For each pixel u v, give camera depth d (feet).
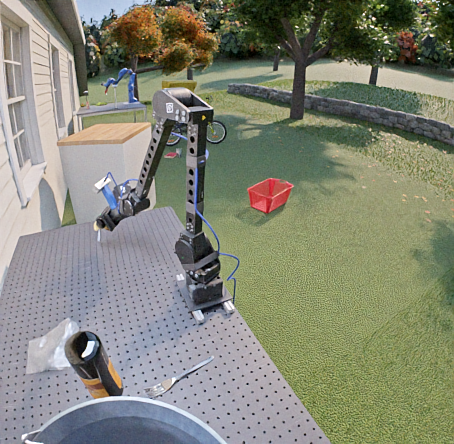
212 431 0.977
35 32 5.665
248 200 10.648
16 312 2.253
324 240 8.391
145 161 2.417
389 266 7.278
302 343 5.054
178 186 11.569
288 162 15.447
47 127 7.742
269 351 4.891
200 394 1.826
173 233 3.757
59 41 10.420
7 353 1.827
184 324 2.420
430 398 3.677
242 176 12.951
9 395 1.501
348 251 7.903
